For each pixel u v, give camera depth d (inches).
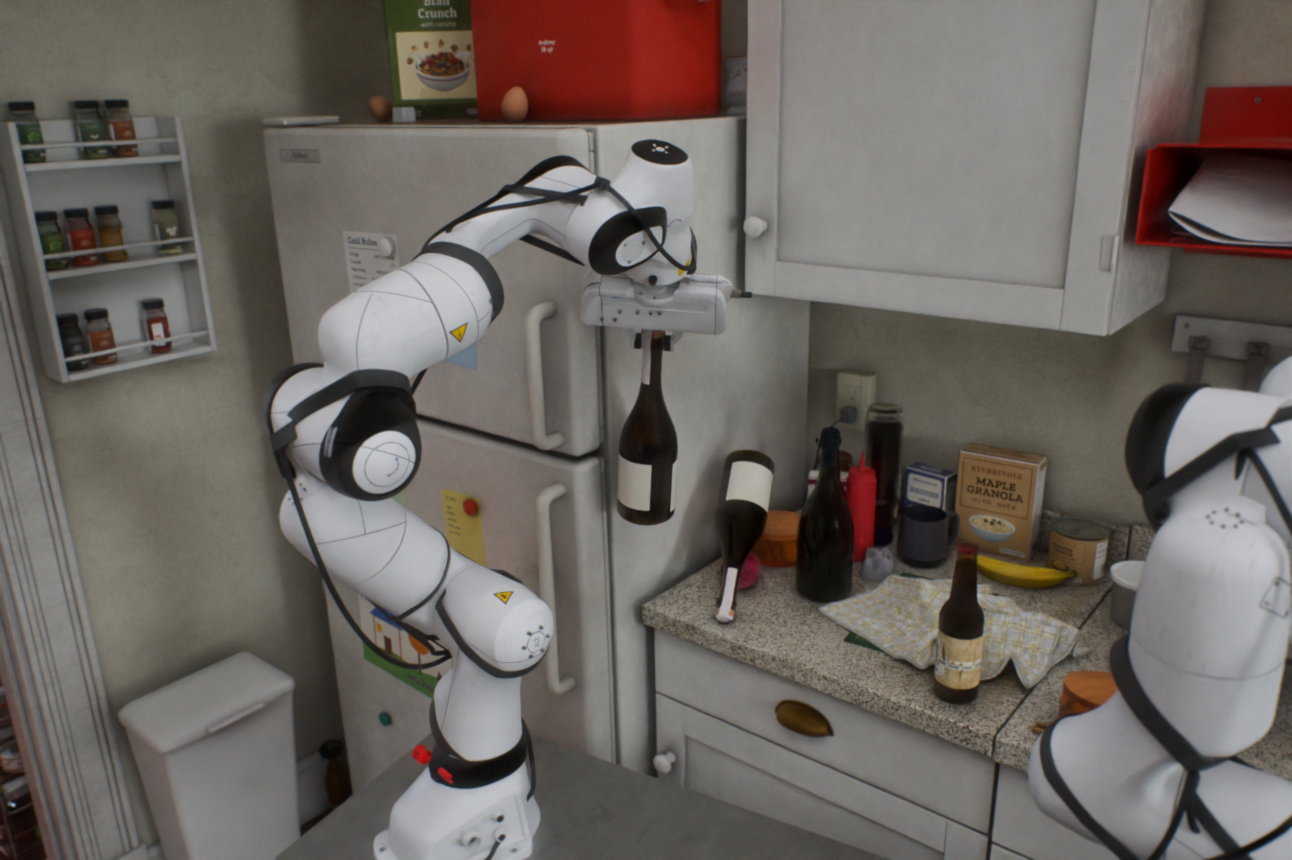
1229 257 61.59
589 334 59.29
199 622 87.70
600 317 54.58
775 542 71.03
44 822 82.69
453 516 70.04
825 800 63.18
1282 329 60.27
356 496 39.93
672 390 66.69
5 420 72.32
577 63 63.40
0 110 69.05
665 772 69.80
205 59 79.14
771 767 64.96
